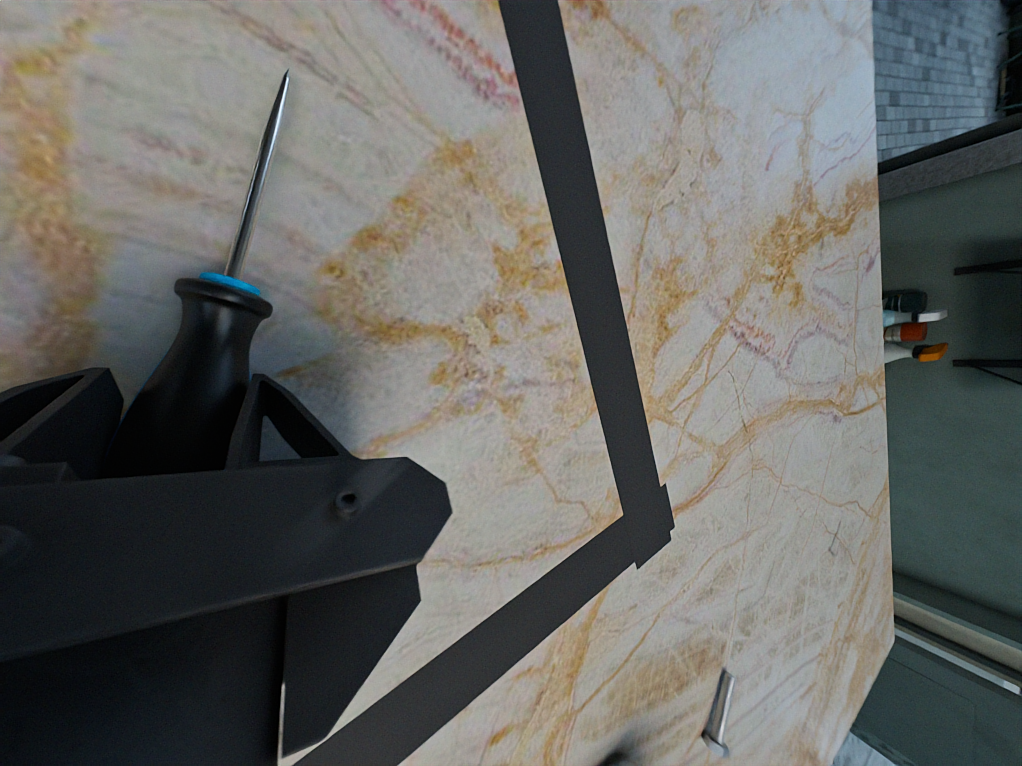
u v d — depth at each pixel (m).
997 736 1.325
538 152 0.181
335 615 0.075
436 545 0.168
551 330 0.193
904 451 1.373
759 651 0.338
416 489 0.068
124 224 0.110
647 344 0.231
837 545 0.417
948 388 1.216
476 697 0.185
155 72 0.111
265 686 0.064
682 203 0.239
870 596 0.490
